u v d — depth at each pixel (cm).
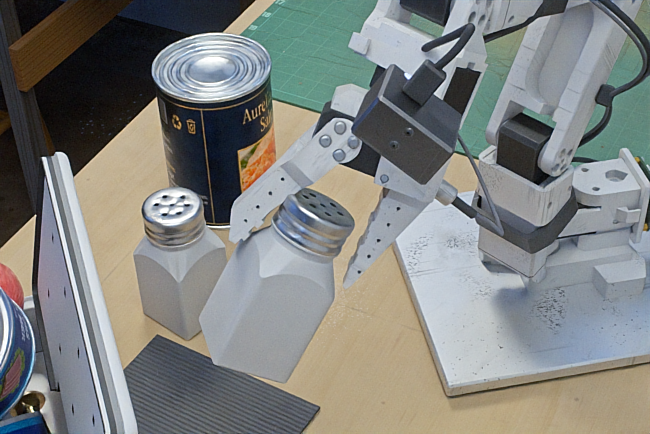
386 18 60.0
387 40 59.5
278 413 76.1
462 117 60.1
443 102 55.4
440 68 52.6
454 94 58.5
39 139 221.0
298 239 60.7
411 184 60.3
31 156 221.4
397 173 60.2
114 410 55.0
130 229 90.3
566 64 73.1
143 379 78.6
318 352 80.4
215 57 86.8
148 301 81.9
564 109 71.4
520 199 74.6
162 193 78.4
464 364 77.4
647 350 77.9
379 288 84.9
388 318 82.6
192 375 78.8
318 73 104.8
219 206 88.6
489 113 99.7
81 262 62.7
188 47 87.8
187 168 86.9
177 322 80.8
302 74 104.8
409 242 86.3
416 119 52.2
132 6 306.9
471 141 96.9
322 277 61.7
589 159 81.1
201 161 85.9
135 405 77.0
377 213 61.8
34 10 317.2
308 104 101.4
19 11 317.0
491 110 100.0
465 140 97.0
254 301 61.0
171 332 82.2
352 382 78.3
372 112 52.1
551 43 73.5
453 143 52.8
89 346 58.0
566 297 81.7
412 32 59.0
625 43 107.1
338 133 59.5
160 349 80.6
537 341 78.7
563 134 71.5
